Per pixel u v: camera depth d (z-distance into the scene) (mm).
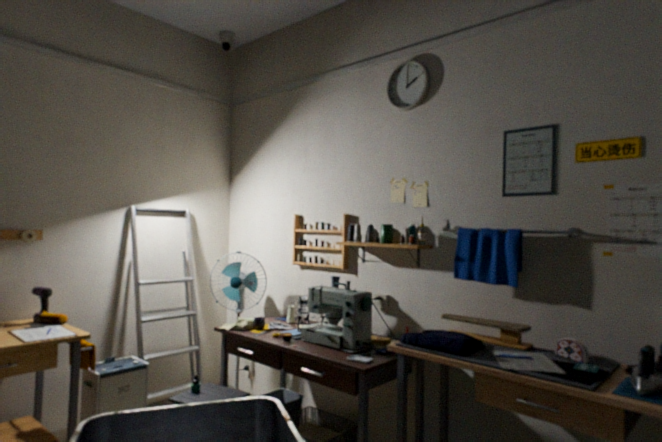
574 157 2050
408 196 2628
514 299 2208
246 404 1761
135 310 3082
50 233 2841
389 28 2753
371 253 2797
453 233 2431
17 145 2716
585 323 2004
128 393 2740
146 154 3282
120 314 3156
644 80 1889
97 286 3044
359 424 2093
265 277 3185
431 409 2494
